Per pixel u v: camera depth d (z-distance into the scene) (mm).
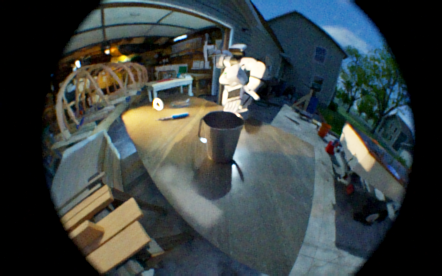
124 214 215
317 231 664
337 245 433
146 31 1509
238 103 446
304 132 2443
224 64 838
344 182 1169
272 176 399
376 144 802
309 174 411
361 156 621
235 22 1615
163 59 4541
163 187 310
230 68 502
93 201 179
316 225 725
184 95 1150
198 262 491
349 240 403
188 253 543
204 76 3391
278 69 5590
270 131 681
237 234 225
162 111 770
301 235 205
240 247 194
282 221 253
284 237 209
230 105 471
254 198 321
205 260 516
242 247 194
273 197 325
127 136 1583
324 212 833
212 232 224
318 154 1763
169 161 403
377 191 781
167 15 1031
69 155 395
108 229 142
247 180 379
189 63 3915
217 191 333
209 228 233
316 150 1866
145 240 177
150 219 701
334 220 707
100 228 118
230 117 435
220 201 305
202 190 328
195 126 633
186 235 631
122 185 860
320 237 595
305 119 3278
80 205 125
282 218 261
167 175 351
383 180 355
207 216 261
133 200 269
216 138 342
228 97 491
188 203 284
